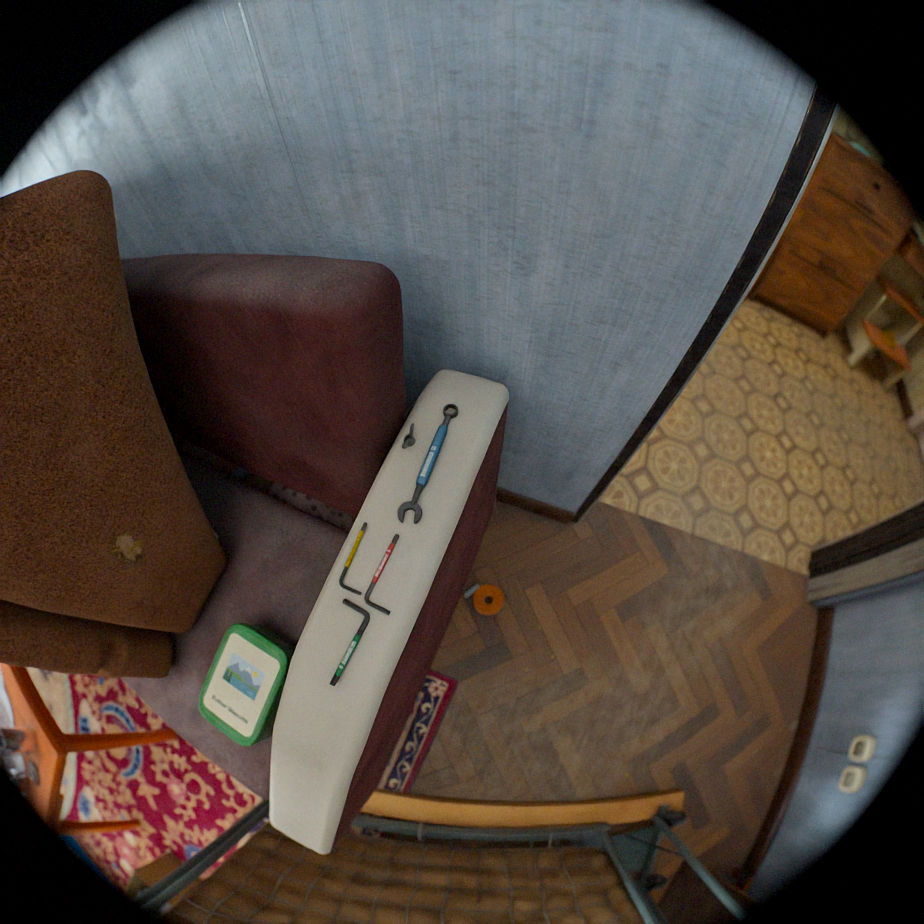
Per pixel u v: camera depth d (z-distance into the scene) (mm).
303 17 175
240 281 363
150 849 605
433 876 503
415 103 259
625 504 1059
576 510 971
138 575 430
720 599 910
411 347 636
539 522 1056
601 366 499
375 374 410
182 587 529
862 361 1264
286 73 239
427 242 423
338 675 364
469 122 266
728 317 346
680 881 524
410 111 269
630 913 332
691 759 726
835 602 777
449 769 789
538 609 955
